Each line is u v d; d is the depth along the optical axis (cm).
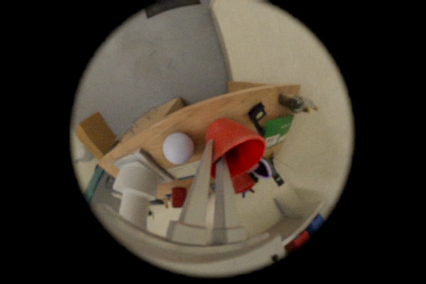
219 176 7.7
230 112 17.3
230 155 18.7
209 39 45.8
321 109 12.2
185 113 14.9
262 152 12.7
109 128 58.3
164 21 22.6
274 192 37.1
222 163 8.7
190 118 15.8
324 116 11.7
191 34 39.3
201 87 74.4
